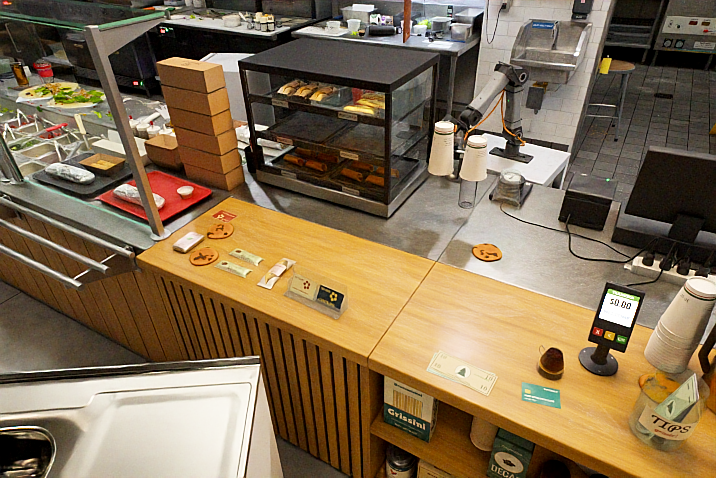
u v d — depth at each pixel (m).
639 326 1.287
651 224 1.573
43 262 2.185
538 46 3.596
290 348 1.470
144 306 1.876
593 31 3.388
